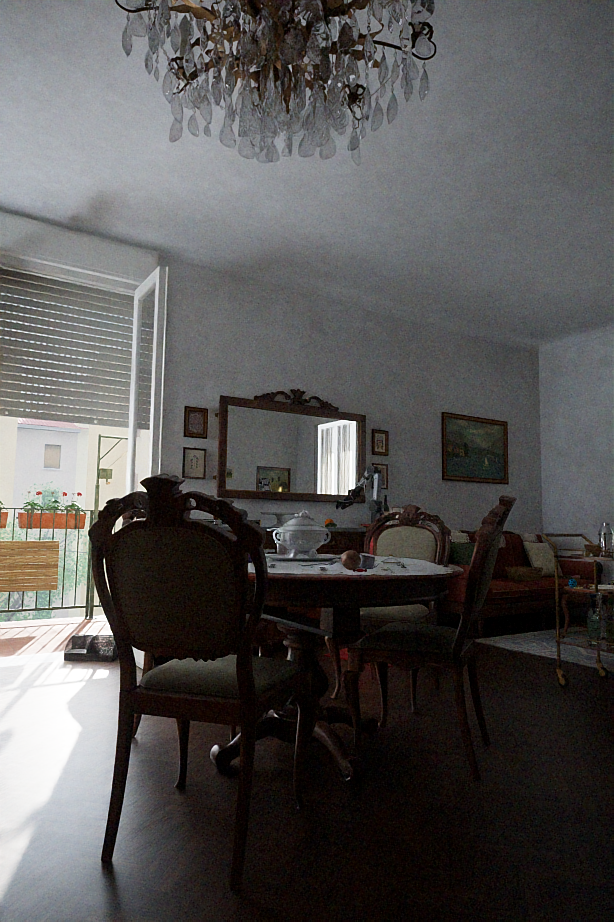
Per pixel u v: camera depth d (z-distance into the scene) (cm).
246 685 167.7
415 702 310.6
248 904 151.8
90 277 440.2
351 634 236.5
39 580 561.1
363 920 146.3
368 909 150.5
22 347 427.2
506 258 489.9
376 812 201.3
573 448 671.2
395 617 321.3
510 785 223.9
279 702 184.0
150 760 242.0
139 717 267.0
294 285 535.2
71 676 369.7
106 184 391.1
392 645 245.7
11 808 200.1
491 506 653.4
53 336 439.4
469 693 346.0
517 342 695.3
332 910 149.9
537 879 164.5
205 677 179.3
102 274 440.5
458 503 626.6
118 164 368.9
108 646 416.0
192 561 164.5
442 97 306.8
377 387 579.3
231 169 372.3
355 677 244.1
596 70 287.1
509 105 311.9
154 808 201.6
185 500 162.6
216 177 381.2
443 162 361.7
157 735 270.3
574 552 661.8
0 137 344.6
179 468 465.9
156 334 405.7
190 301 481.3
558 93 302.7
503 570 614.7
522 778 230.3
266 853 175.3
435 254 484.7
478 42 271.5
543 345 709.3
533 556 626.3
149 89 304.4
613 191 390.0
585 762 246.9
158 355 405.1
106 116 325.2
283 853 175.4
